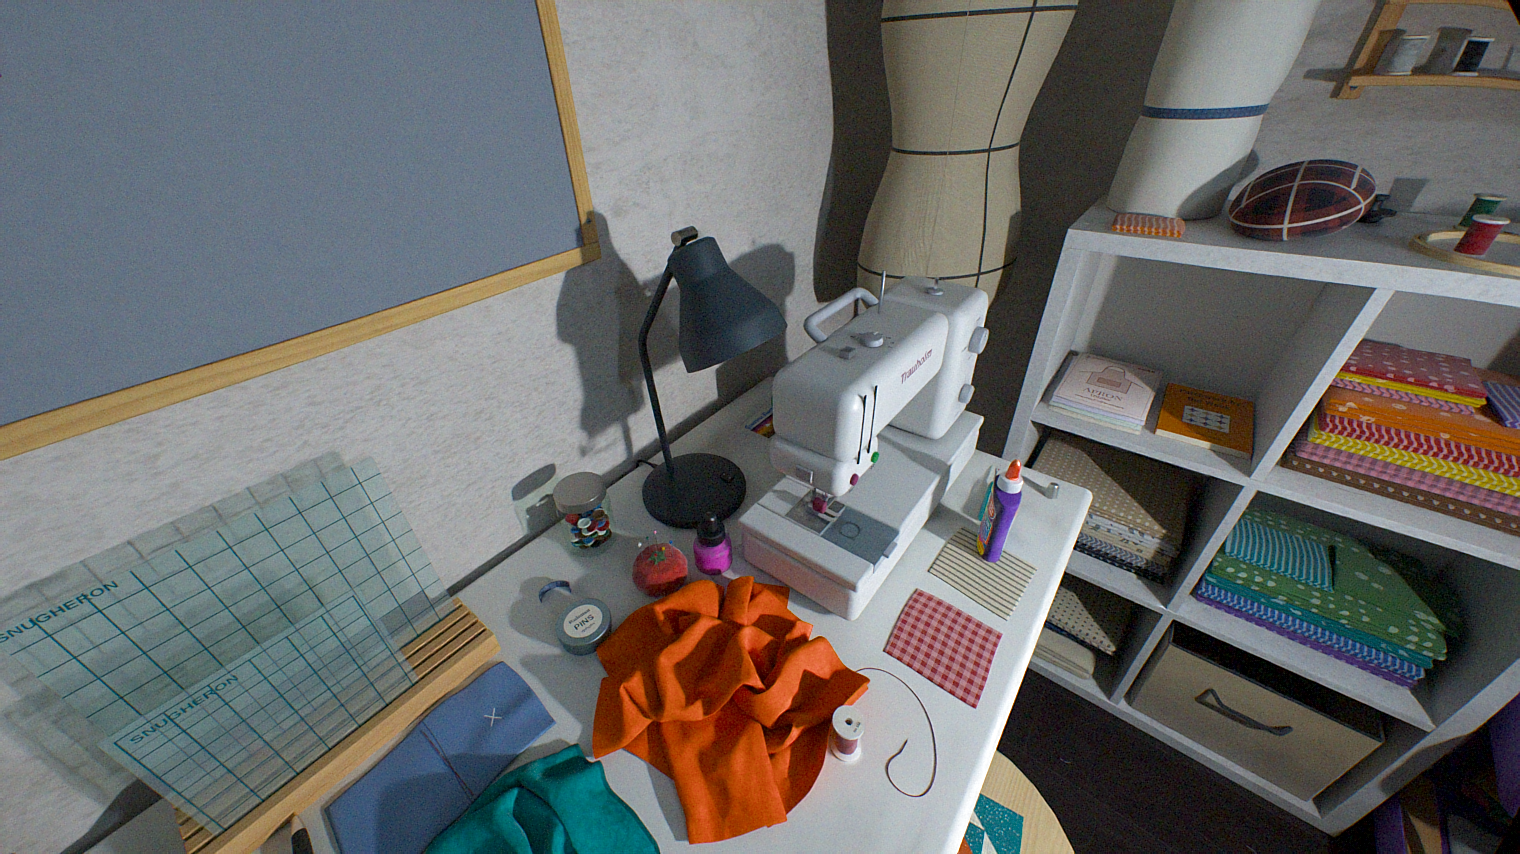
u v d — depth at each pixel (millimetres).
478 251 592
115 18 367
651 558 684
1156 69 849
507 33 546
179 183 410
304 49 438
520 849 447
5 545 418
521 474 759
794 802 492
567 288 719
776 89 910
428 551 685
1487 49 760
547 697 587
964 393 766
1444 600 933
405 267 541
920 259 977
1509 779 776
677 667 578
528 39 563
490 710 576
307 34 437
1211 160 835
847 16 996
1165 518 1080
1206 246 785
